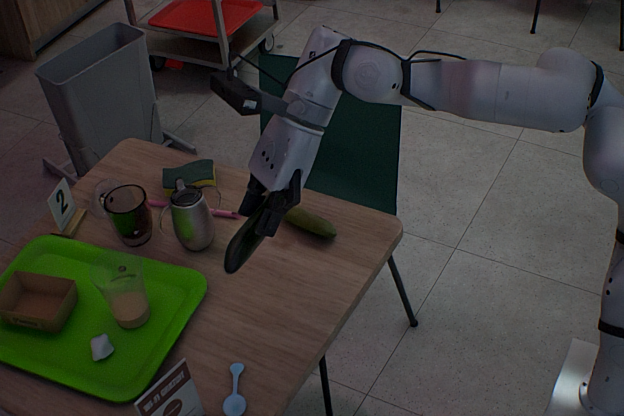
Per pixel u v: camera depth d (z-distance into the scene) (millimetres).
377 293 2416
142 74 2767
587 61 1082
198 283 1470
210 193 1677
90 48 2750
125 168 1771
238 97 1071
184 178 1680
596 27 3359
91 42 2742
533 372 2145
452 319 2312
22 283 1516
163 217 1641
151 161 1777
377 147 1882
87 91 2623
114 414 1308
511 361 2181
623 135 1058
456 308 2339
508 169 2744
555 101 1024
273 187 1163
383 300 2394
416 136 2924
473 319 2303
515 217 2575
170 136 3021
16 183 3007
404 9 3600
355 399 2158
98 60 2797
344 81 1113
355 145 1931
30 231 1660
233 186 1684
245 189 1673
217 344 1392
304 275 1484
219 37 3051
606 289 1133
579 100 1021
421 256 2502
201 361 1370
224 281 1496
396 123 1800
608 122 1081
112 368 1373
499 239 2514
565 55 1071
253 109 1075
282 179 1158
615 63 3146
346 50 1096
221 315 1438
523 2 3561
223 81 1122
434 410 2102
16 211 2886
